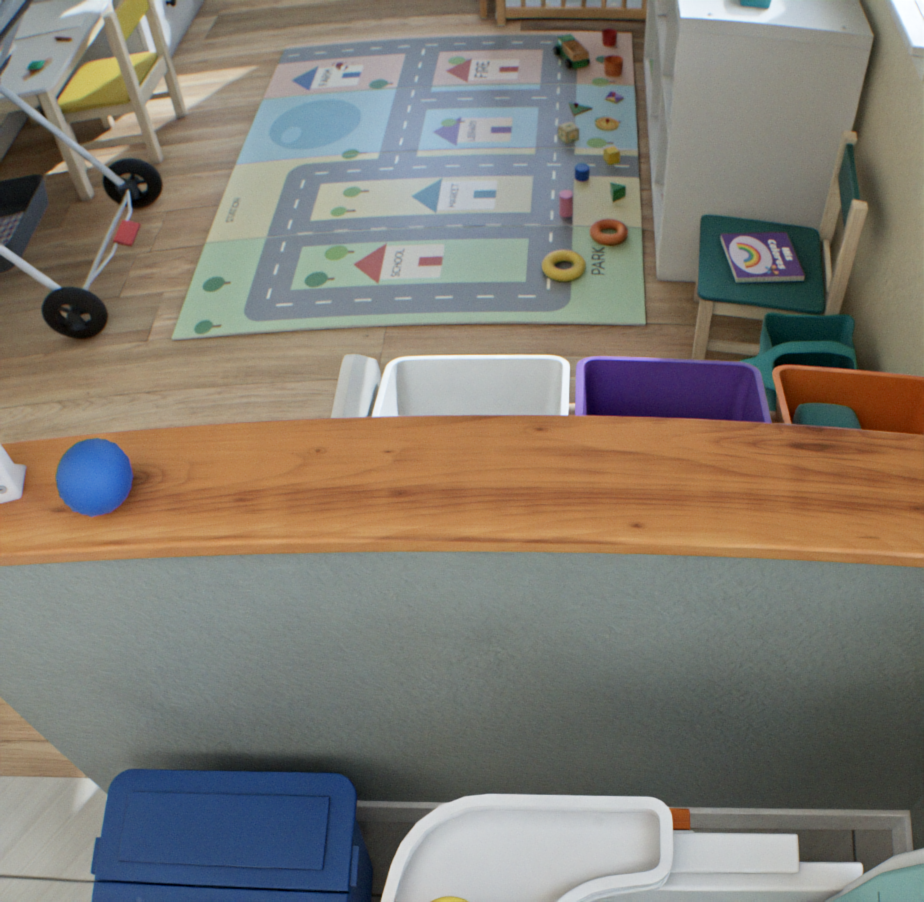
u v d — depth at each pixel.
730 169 2.020
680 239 2.229
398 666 1.309
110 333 2.325
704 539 1.001
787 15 1.668
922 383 1.398
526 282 2.342
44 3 2.323
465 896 1.020
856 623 1.178
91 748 1.587
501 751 1.570
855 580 1.089
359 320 2.299
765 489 1.024
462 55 2.761
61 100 2.381
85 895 1.809
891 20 1.593
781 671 1.300
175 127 2.671
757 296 2.000
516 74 2.710
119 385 2.257
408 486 1.024
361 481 1.027
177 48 2.875
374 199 2.474
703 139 1.945
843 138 1.814
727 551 1.009
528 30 2.838
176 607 1.164
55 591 1.121
